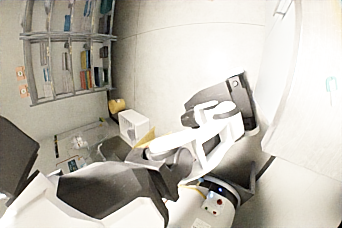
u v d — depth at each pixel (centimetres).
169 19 109.3
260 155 83.3
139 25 142.1
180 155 29.9
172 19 107.0
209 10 79.3
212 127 39.2
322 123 7.6
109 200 12.0
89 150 164.2
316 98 8.2
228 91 79.7
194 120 86.7
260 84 49.8
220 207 47.9
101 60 222.2
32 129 130.1
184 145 146.9
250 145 89.4
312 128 9.2
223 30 79.2
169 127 156.7
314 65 7.4
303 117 10.3
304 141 10.4
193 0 84.0
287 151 12.9
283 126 13.2
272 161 69.2
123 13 158.9
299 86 10.1
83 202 9.8
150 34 133.9
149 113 178.0
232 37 76.6
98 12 166.1
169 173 24.5
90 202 10.3
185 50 110.2
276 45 27.0
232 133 38.9
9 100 82.4
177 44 113.9
